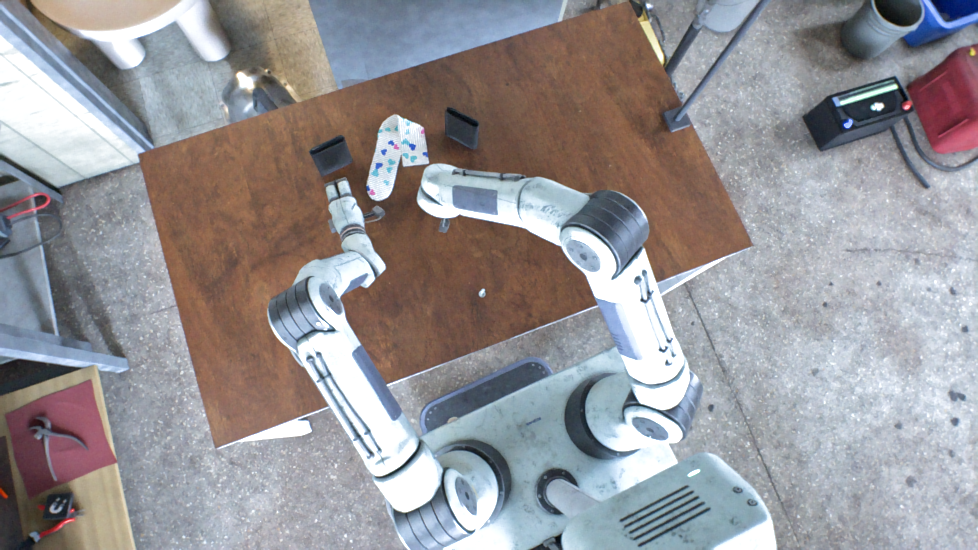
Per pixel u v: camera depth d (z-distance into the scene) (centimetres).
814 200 249.0
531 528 116.8
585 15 171.3
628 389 111.7
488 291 150.1
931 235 247.2
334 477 214.8
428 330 147.1
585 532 52.9
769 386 228.9
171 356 223.1
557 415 122.3
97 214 235.7
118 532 186.6
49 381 197.2
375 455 93.6
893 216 248.6
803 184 250.6
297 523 210.5
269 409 141.0
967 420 228.4
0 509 186.7
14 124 195.7
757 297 237.5
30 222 213.4
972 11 265.6
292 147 157.7
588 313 233.3
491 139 160.4
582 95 164.8
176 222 151.4
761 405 226.9
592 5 268.6
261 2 262.4
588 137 161.7
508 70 165.9
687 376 98.5
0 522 185.7
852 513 218.2
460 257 152.0
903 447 224.9
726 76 262.1
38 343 172.9
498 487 113.3
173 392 219.9
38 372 199.5
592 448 117.0
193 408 218.8
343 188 138.3
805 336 234.3
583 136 161.7
